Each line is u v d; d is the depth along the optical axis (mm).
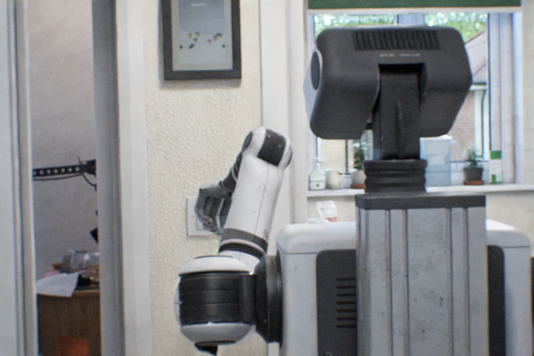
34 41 5014
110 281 2861
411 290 1350
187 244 2769
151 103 2749
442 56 1526
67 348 2075
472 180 6332
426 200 1347
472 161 6322
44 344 4143
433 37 1539
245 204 1977
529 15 6324
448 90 1522
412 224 1348
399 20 6405
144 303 2747
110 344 2866
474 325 1356
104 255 2857
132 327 2748
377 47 1516
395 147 1519
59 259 5057
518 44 6373
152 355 2770
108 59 2841
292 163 2814
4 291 1433
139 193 2737
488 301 1460
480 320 1356
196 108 2760
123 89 2728
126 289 2747
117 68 2737
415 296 1351
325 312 1448
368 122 1599
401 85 1522
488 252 1457
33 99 5022
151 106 2749
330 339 1449
